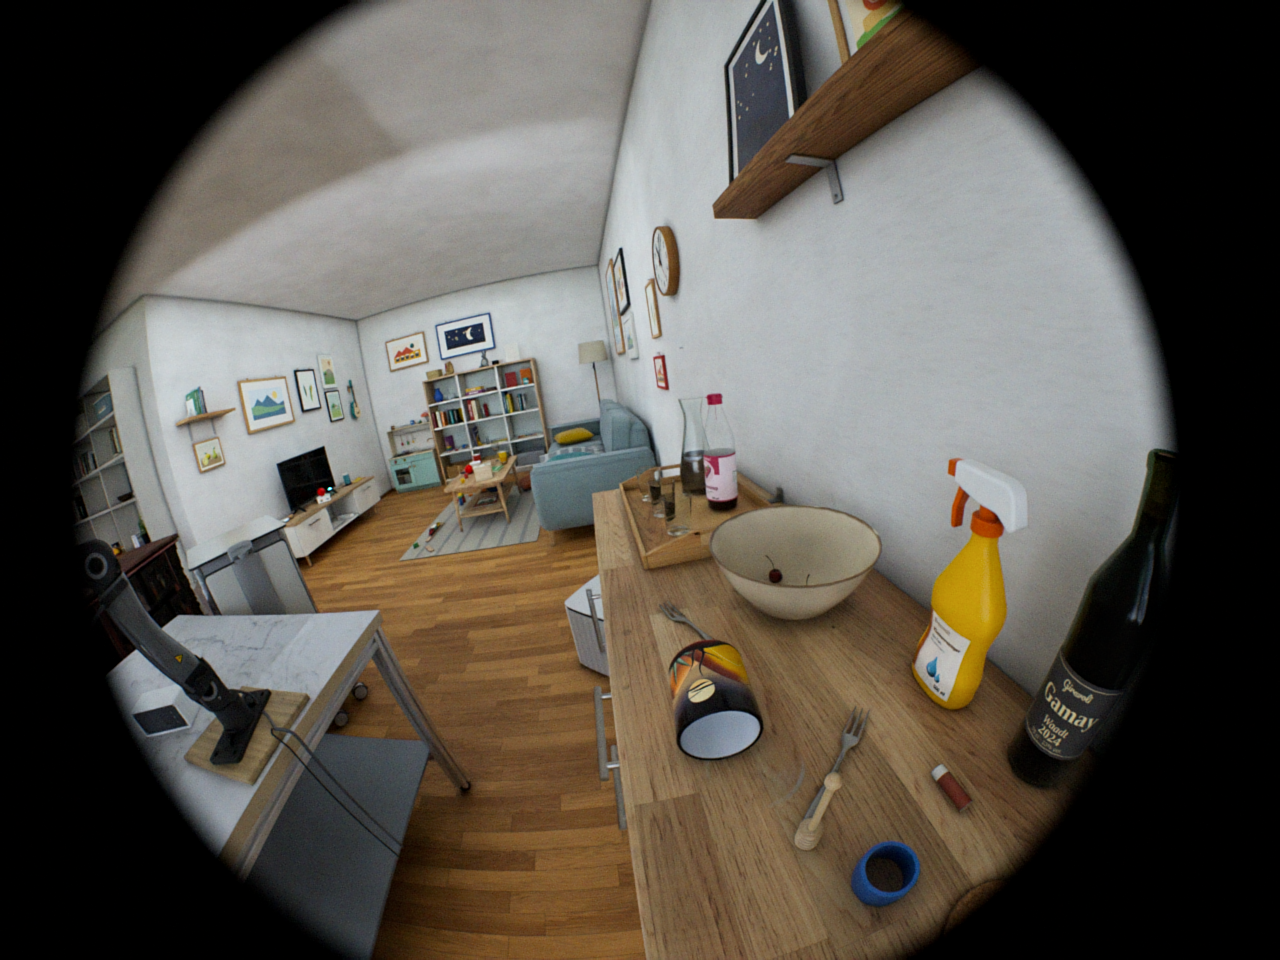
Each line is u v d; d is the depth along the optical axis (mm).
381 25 588
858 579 414
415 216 2240
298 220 1633
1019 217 199
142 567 1137
